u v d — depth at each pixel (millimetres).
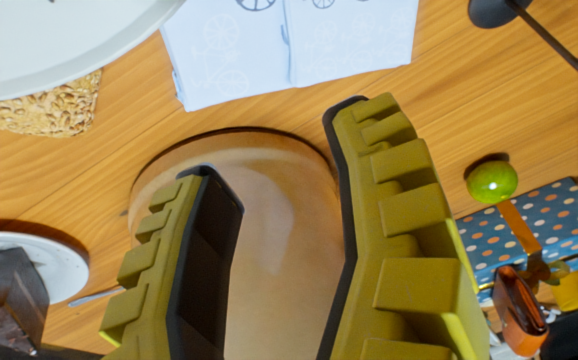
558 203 590
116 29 198
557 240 566
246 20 316
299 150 415
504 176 502
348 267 75
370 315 65
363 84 398
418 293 63
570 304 804
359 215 82
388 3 320
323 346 67
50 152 384
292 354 276
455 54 393
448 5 351
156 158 409
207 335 95
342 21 326
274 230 338
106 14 192
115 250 521
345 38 338
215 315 102
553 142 534
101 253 520
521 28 385
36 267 502
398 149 88
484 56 402
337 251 357
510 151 530
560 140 533
